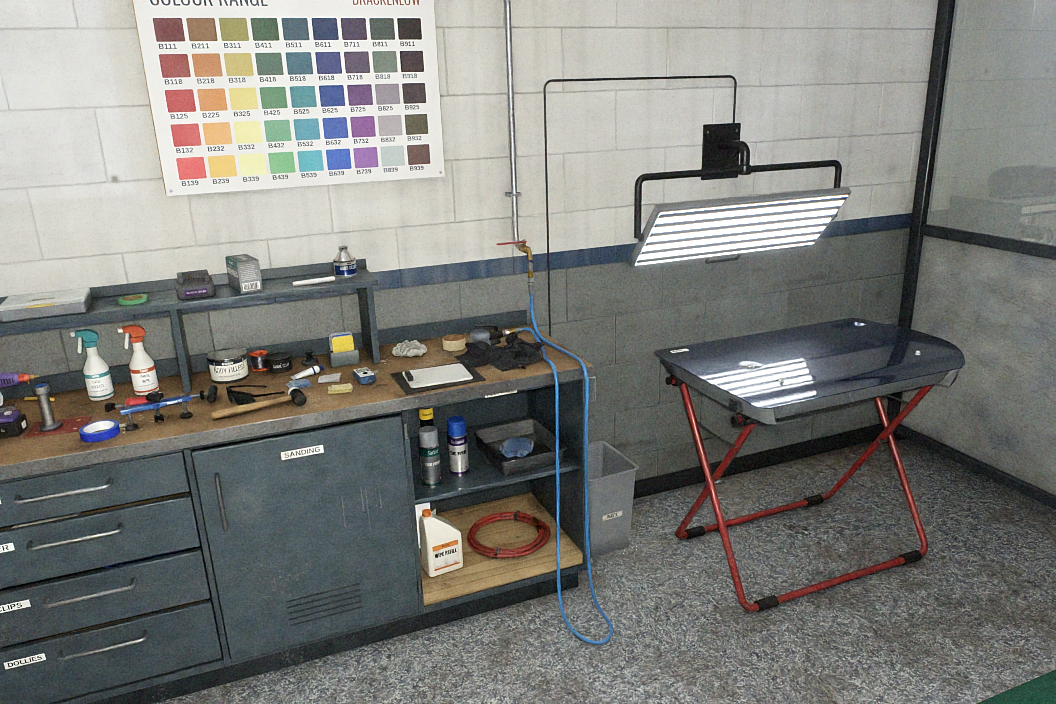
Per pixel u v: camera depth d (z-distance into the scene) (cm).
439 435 296.5
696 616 269.8
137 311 228.3
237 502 222.5
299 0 237.3
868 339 291.0
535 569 273.3
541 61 275.6
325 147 252.5
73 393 243.5
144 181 239.2
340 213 264.4
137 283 244.6
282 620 238.7
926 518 325.5
